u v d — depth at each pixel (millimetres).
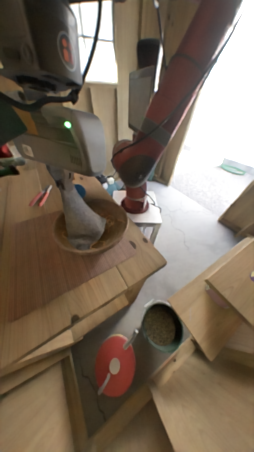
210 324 626
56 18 104
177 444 351
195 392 541
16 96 174
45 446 470
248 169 2789
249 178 2642
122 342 739
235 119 2663
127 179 430
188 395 551
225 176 2684
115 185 2077
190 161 3234
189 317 644
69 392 704
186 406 511
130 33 1296
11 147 1028
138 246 395
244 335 648
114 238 364
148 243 403
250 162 2720
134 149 370
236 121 2661
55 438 524
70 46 119
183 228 1628
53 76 137
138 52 373
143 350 852
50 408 563
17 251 370
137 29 1302
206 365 639
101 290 306
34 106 131
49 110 136
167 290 1114
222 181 2527
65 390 709
